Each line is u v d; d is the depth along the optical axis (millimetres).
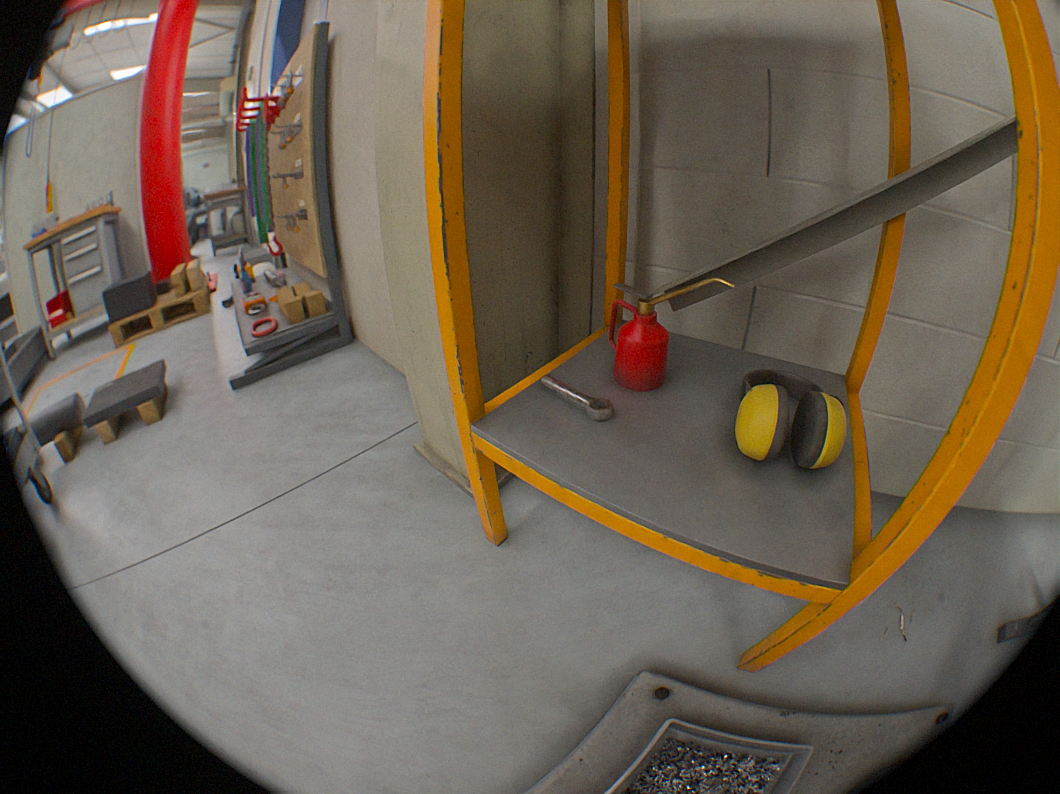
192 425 602
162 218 1390
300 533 439
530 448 363
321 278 1403
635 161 668
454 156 312
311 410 799
